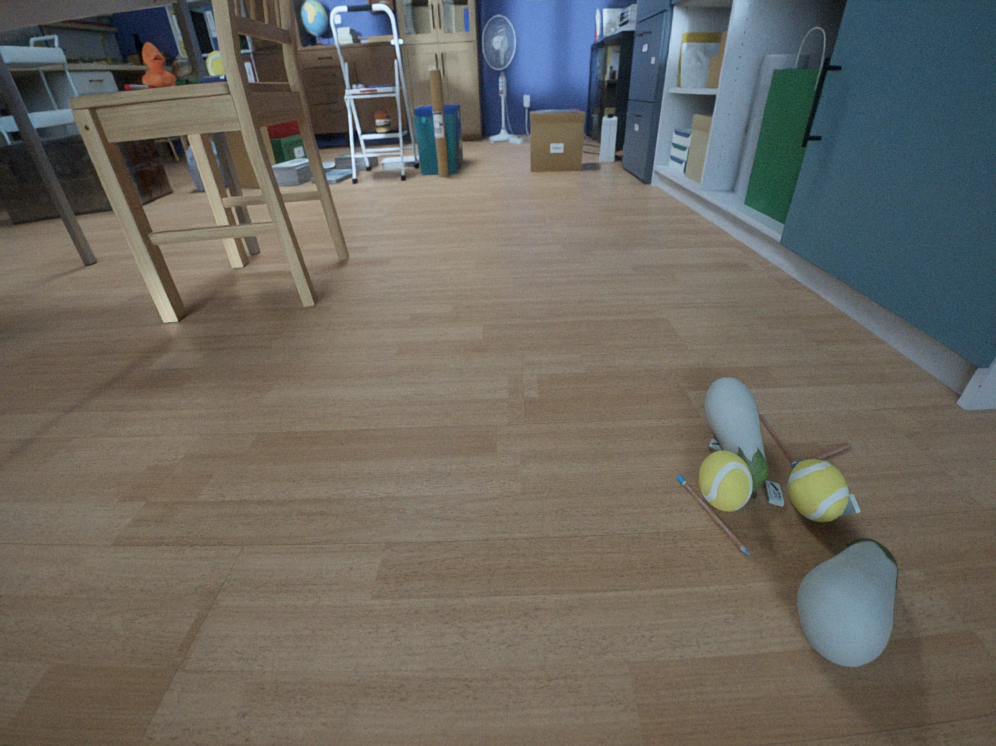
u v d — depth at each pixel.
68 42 3.268
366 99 3.755
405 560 0.462
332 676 0.369
